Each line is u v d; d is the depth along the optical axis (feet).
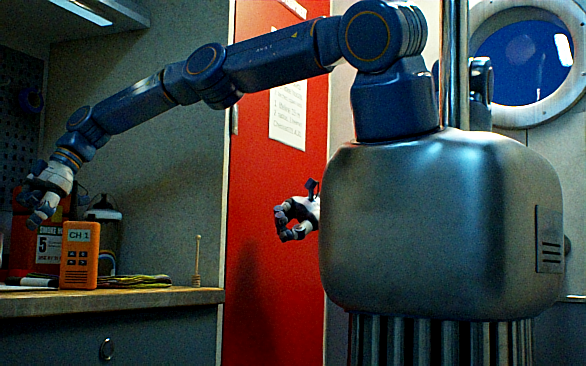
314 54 3.607
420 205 3.269
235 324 4.847
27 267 4.803
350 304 3.522
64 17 5.039
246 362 4.976
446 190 3.206
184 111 4.974
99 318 3.596
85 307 3.427
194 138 4.908
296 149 5.848
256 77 3.841
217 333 4.646
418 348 3.345
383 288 3.354
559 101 5.639
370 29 3.337
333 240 3.543
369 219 3.416
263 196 5.279
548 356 5.495
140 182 5.075
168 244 4.900
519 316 3.355
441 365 3.272
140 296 3.823
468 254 3.124
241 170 4.979
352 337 3.611
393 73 3.358
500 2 5.947
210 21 4.965
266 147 5.345
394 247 3.322
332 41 3.529
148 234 4.988
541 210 3.337
